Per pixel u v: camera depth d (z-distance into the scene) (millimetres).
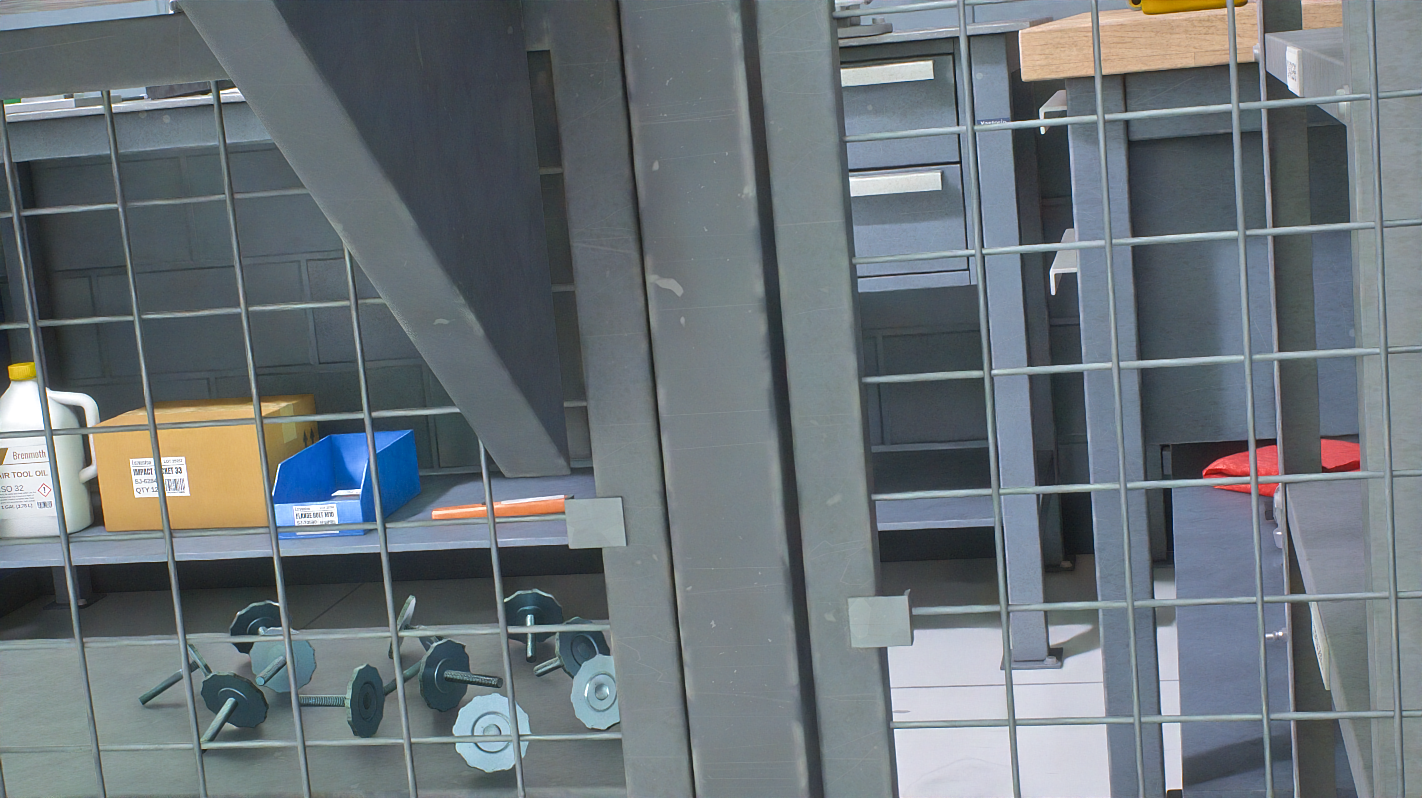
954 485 3309
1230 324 1917
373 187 724
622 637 933
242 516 3481
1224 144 1889
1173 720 903
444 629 962
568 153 897
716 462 896
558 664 1153
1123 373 1892
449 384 849
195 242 3835
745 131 868
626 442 916
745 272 878
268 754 1076
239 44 656
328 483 3616
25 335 3835
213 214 3814
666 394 894
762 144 893
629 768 943
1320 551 1559
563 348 944
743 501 897
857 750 921
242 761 1069
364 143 701
